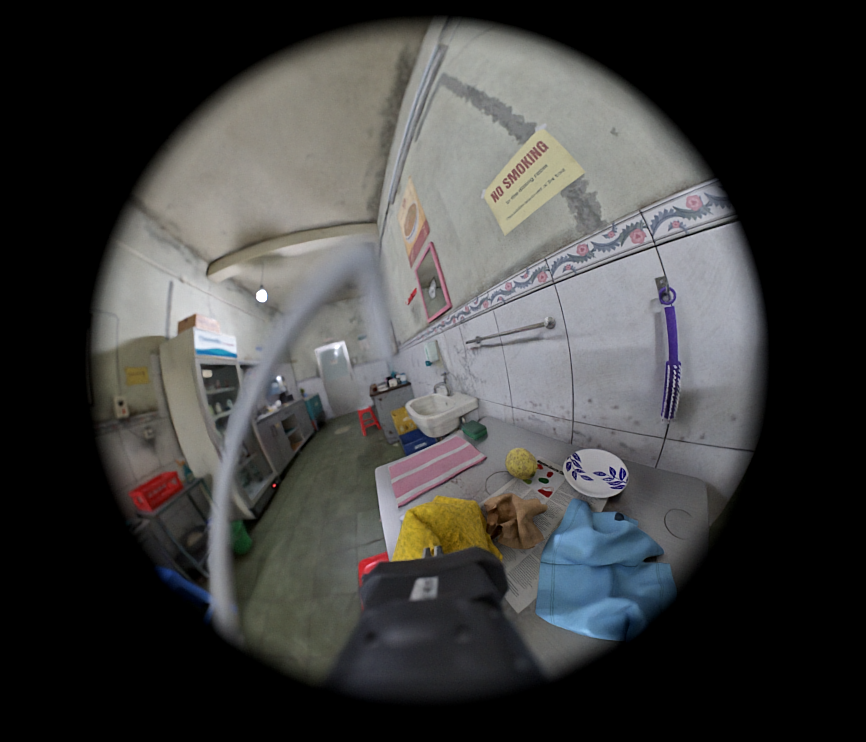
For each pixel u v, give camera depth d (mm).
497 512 205
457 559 70
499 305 507
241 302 1606
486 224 423
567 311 302
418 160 553
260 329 2178
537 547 130
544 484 248
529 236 317
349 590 304
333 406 3823
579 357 300
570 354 324
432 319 992
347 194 1146
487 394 701
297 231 1326
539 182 211
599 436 260
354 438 2333
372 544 613
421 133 413
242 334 1633
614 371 220
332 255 2104
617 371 213
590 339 264
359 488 1173
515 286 422
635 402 176
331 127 388
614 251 153
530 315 409
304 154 513
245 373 1608
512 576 101
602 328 231
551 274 310
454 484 349
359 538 653
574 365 317
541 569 93
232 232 743
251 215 746
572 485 190
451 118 247
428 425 685
